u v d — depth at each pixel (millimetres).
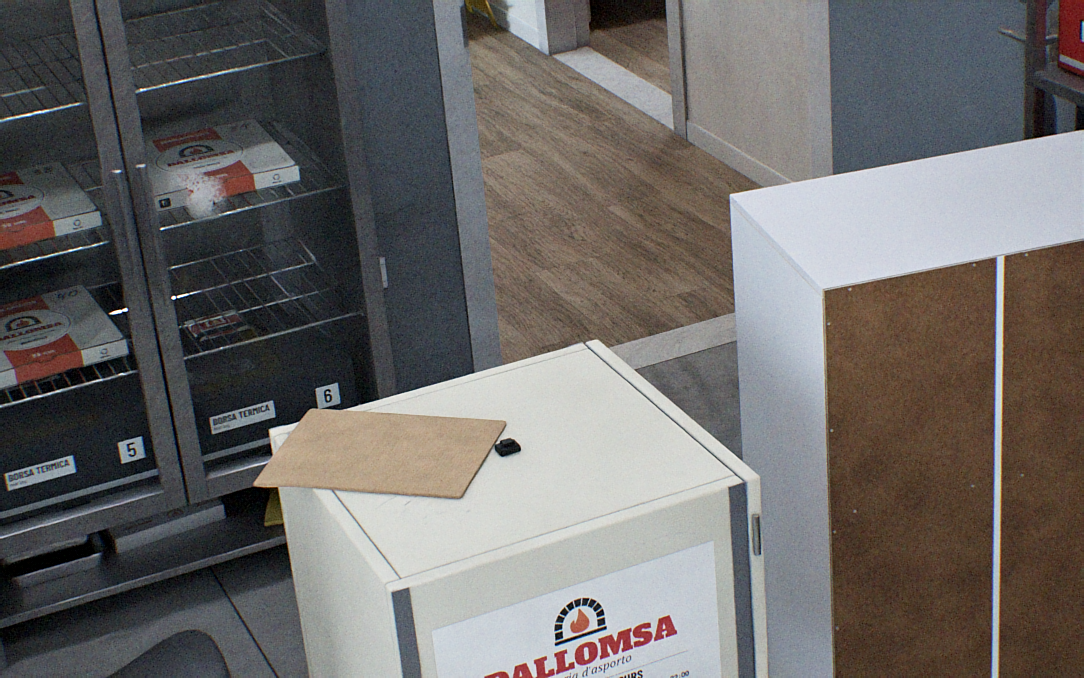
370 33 4729
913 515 3102
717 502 2728
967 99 4707
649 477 2762
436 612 2607
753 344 3264
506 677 2692
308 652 3124
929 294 2948
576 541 2656
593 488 2749
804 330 3010
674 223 6216
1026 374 3049
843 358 2955
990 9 4532
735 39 6347
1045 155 3268
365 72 4760
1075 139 3317
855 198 3178
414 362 5105
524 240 6197
